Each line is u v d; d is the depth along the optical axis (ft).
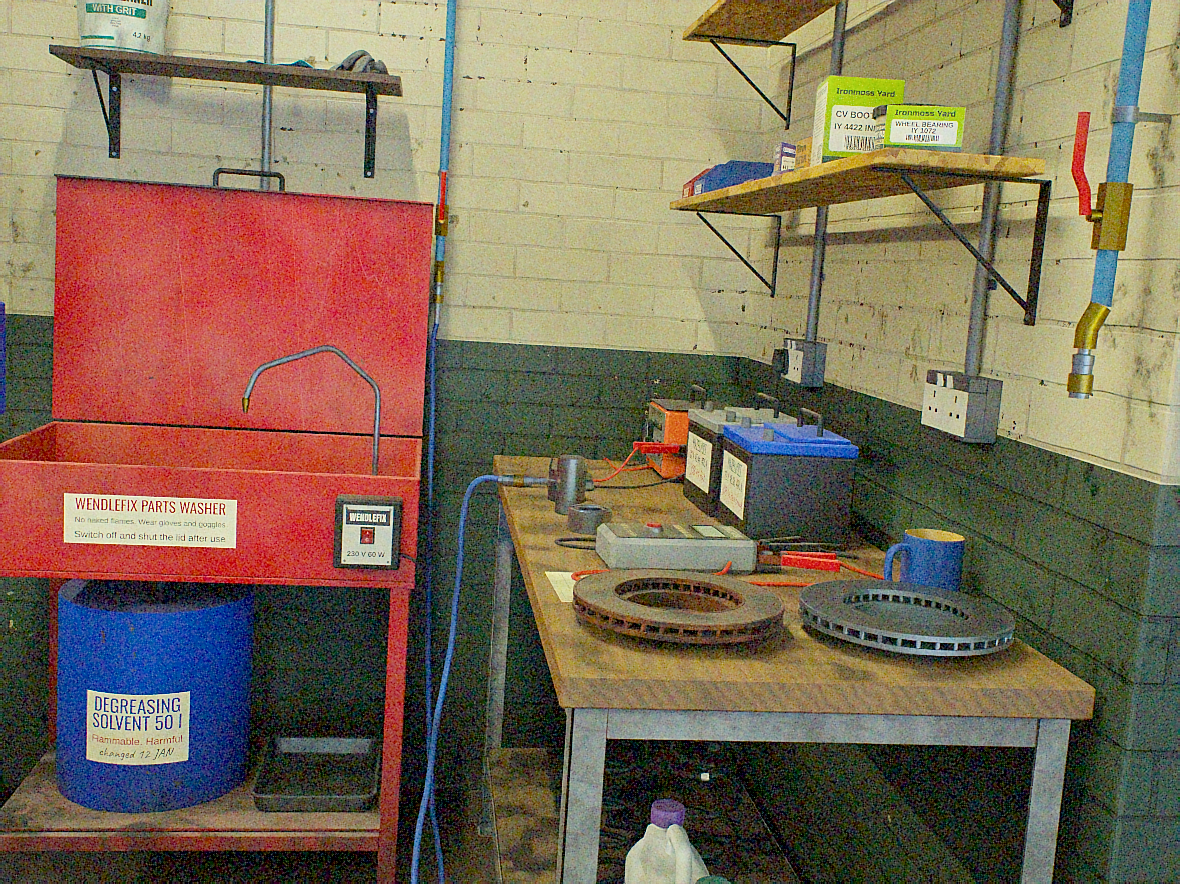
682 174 9.629
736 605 5.018
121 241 8.815
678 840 5.842
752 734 4.459
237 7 9.061
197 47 9.068
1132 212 4.510
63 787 8.114
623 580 5.107
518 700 10.088
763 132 9.658
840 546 6.550
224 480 7.408
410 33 9.233
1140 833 4.448
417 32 9.238
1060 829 4.803
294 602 9.748
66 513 7.323
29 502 7.290
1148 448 4.338
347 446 9.125
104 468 7.313
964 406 5.465
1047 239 5.117
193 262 8.889
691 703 4.348
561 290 9.645
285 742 8.981
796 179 5.982
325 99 9.227
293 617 9.764
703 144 9.615
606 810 7.208
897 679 4.469
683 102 9.549
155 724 7.881
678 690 4.335
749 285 9.820
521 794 8.569
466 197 9.455
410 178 9.384
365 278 9.049
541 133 9.453
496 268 9.560
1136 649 4.356
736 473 6.743
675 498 7.808
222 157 9.199
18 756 9.661
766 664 4.539
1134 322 4.461
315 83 8.756
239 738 8.372
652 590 5.154
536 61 9.372
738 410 7.671
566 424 9.804
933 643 4.607
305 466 9.109
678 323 9.795
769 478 6.476
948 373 5.694
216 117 9.153
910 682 4.447
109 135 8.956
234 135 9.187
